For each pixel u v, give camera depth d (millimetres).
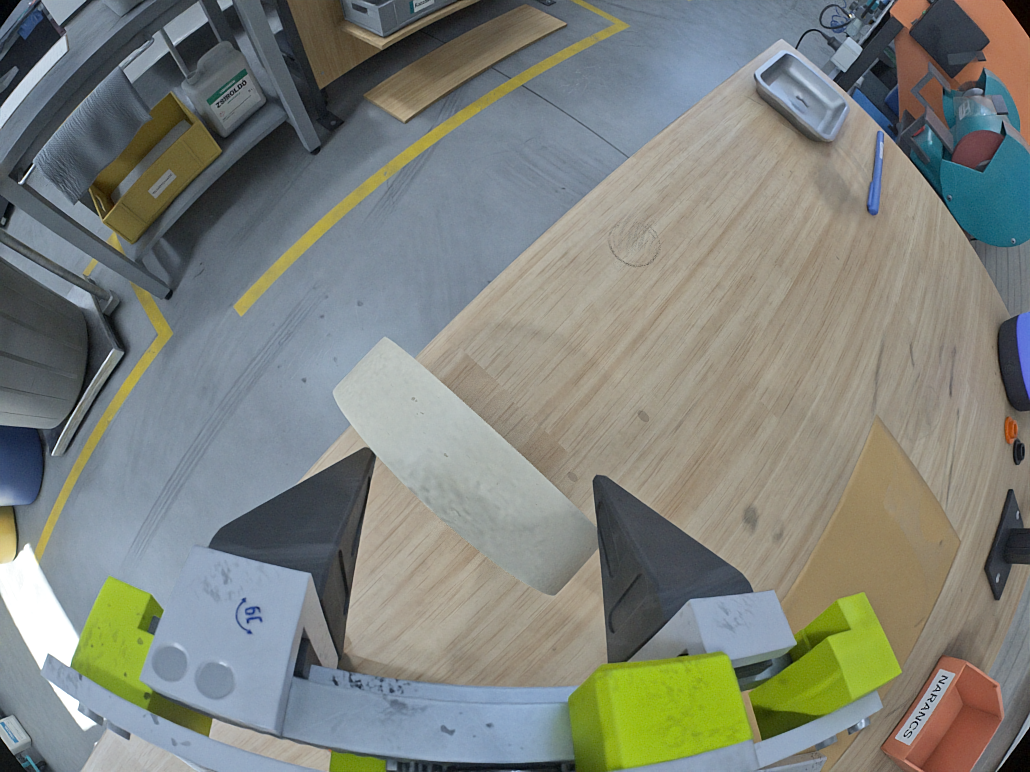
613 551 111
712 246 245
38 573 868
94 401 1032
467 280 1183
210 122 938
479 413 218
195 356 1091
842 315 245
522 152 1278
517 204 1239
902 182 285
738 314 238
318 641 65
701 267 242
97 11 410
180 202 970
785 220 256
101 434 1014
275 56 803
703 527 214
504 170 1260
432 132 1274
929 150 386
